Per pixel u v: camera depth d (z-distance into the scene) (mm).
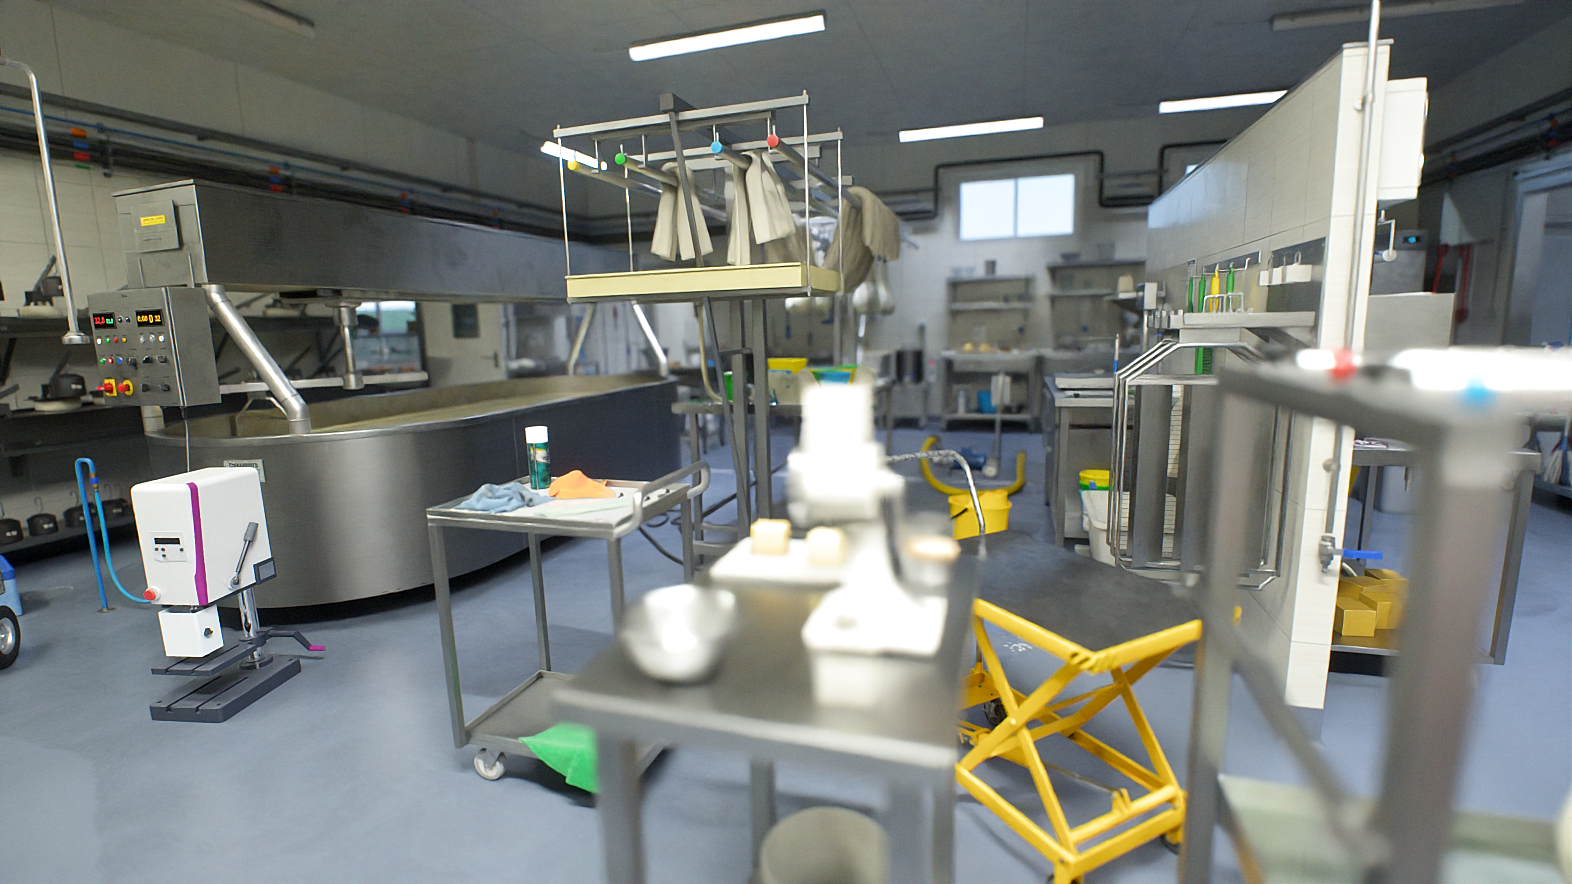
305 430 2899
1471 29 5202
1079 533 3532
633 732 775
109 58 4513
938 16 4916
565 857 1704
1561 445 4320
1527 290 5498
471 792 1957
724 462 6679
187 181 2695
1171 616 1485
